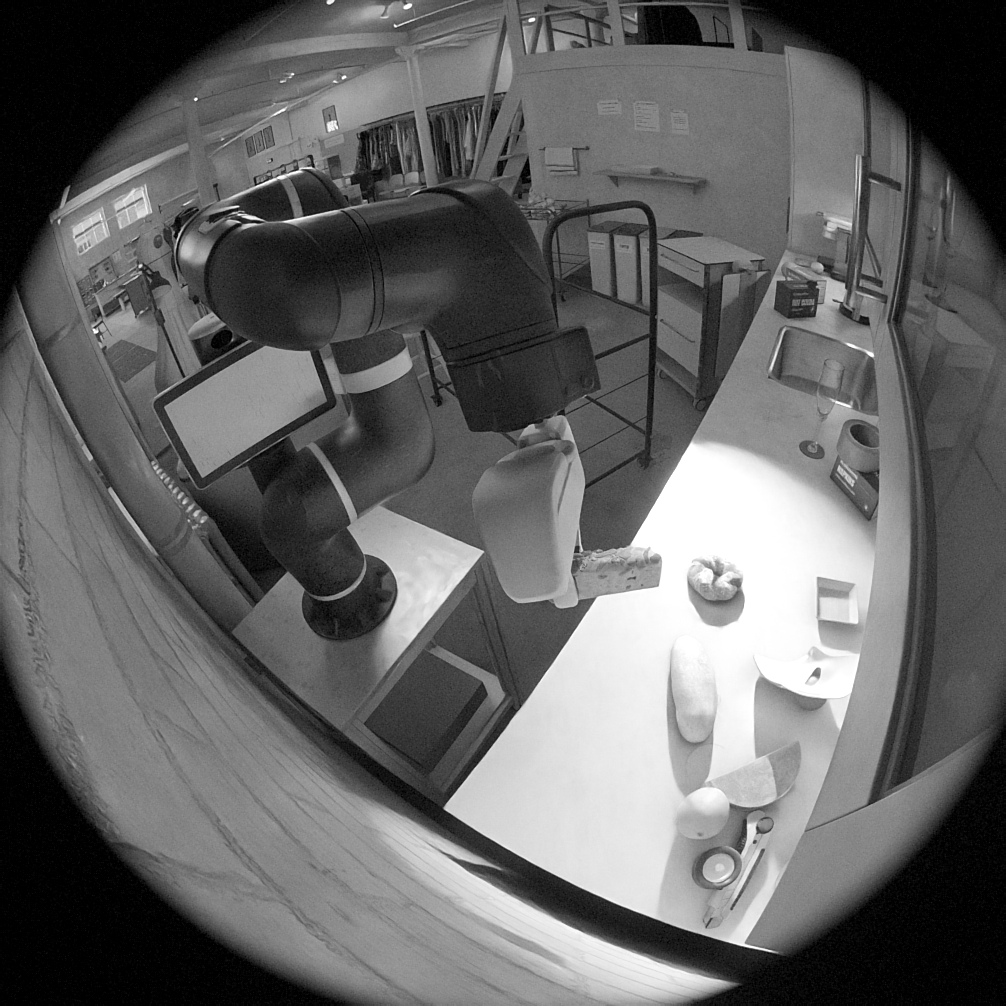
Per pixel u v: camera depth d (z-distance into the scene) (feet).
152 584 1.748
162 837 0.226
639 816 1.650
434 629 3.009
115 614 0.697
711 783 1.635
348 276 0.762
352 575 2.760
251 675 3.164
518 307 0.975
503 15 9.067
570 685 2.168
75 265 30.369
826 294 5.351
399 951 0.341
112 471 2.129
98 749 0.250
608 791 1.759
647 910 1.314
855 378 4.396
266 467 2.170
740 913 1.200
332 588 2.692
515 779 1.852
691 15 9.206
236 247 0.761
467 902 0.885
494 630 3.787
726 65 7.328
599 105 10.012
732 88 7.767
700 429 3.426
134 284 23.767
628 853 1.531
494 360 1.001
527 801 1.769
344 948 0.271
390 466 2.267
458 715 4.234
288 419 2.173
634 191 11.431
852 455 2.591
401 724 4.188
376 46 18.463
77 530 0.832
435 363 10.939
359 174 33.267
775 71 6.727
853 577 2.313
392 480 2.302
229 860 0.292
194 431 1.842
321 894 0.381
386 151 31.906
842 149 4.980
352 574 2.759
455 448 8.508
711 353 7.793
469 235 0.883
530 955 0.612
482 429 1.087
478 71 24.808
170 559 2.657
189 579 2.810
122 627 0.681
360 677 2.645
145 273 6.445
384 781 4.466
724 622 2.286
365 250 0.766
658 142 10.004
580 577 1.274
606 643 2.309
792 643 2.117
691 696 1.903
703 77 7.946
